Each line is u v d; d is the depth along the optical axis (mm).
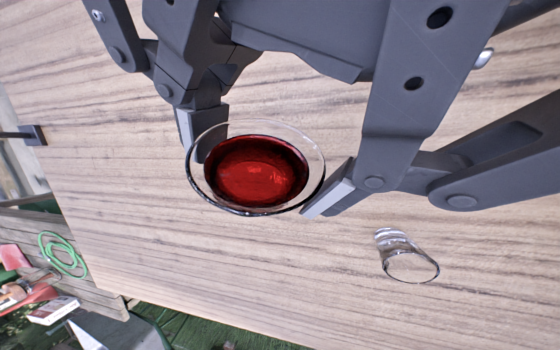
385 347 329
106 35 53
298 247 312
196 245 381
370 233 269
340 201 68
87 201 438
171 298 471
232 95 261
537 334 249
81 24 292
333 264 304
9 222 706
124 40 51
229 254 363
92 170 397
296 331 380
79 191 434
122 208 410
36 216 726
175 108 71
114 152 361
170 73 53
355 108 224
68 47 313
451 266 252
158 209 378
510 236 222
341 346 358
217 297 417
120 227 434
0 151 1933
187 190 340
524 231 216
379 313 309
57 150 408
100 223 452
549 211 204
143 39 57
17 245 750
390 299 295
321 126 241
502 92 184
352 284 306
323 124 240
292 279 338
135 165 357
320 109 235
